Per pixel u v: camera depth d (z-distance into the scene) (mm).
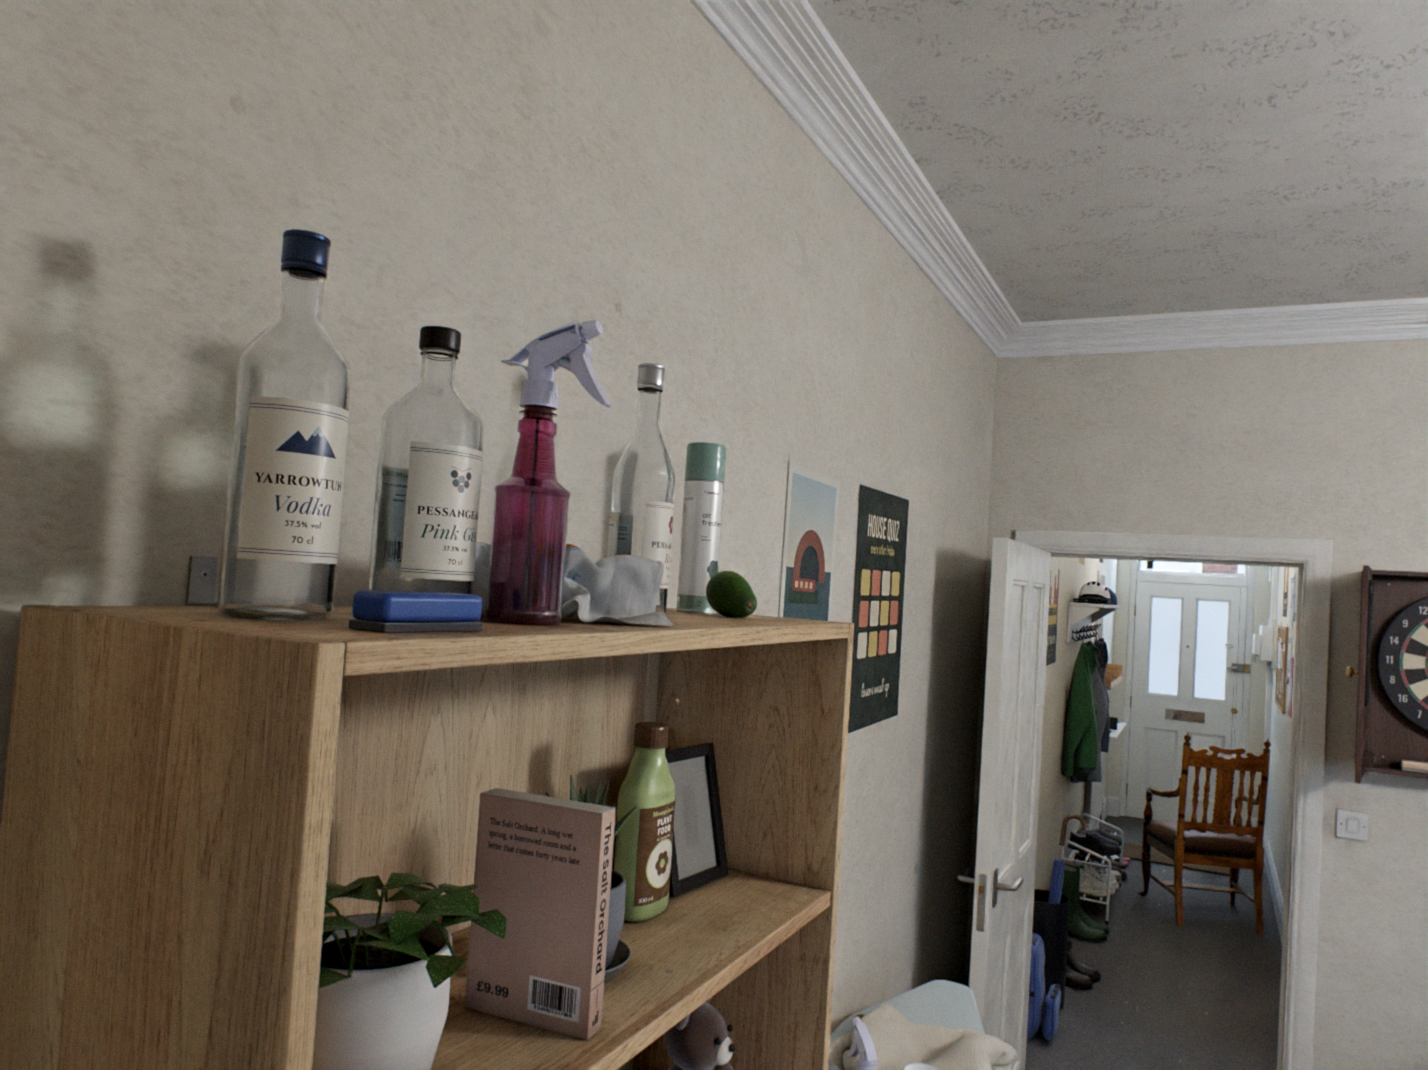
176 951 569
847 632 1302
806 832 1318
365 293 958
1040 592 3388
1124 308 3267
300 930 527
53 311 702
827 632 1234
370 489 974
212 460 819
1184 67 1783
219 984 549
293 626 635
